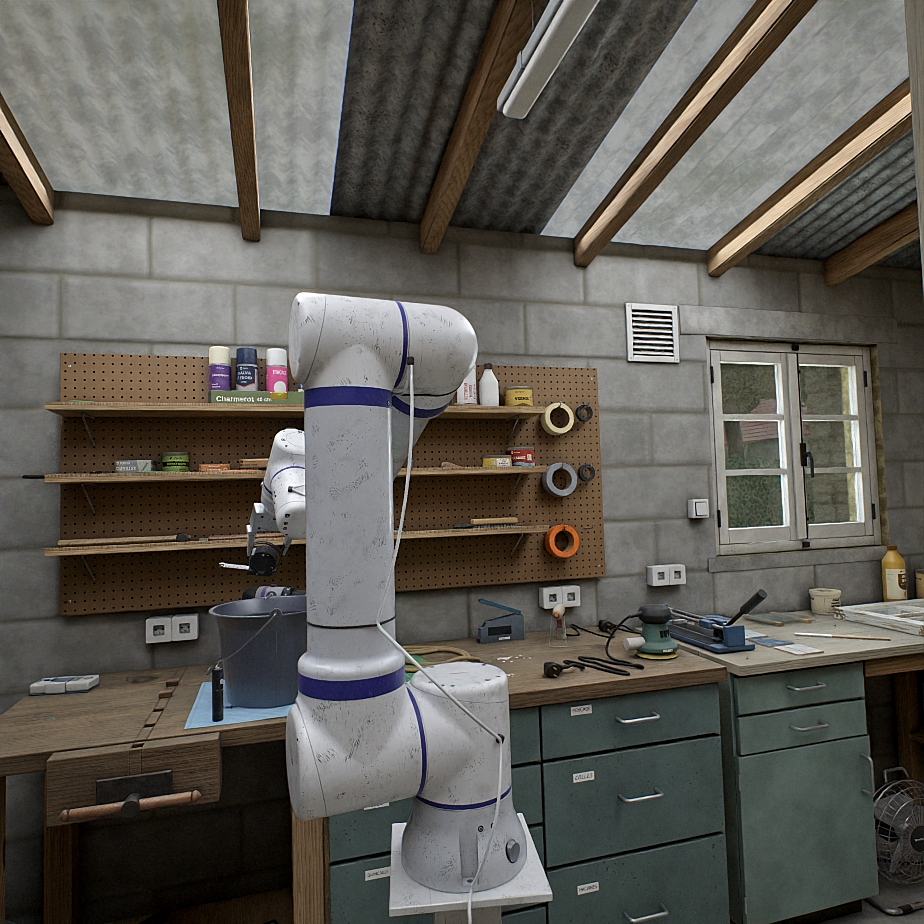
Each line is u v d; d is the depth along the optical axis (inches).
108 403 70.21
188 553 77.53
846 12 62.10
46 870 69.86
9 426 74.47
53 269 76.73
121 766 51.30
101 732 55.74
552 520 91.19
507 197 86.29
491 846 36.83
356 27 59.09
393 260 88.54
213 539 75.05
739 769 73.94
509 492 89.60
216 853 78.12
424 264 89.76
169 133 69.85
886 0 61.17
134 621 77.03
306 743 33.95
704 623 82.80
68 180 76.59
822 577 106.10
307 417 36.30
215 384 76.87
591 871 65.33
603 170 82.53
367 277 87.38
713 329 102.53
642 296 99.39
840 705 78.46
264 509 61.39
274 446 57.12
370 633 35.43
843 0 60.14
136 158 74.11
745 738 74.38
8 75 61.75
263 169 77.01
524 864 38.52
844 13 62.22
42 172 73.27
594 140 76.24
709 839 69.37
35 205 73.24
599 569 92.84
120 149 71.71
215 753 53.29
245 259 82.99
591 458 93.47
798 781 76.12
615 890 65.95
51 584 74.80
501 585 90.51
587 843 65.37
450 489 87.22
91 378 75.62
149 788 51.49
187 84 63.81
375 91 66.47
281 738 56.88
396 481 85.19
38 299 76.05
